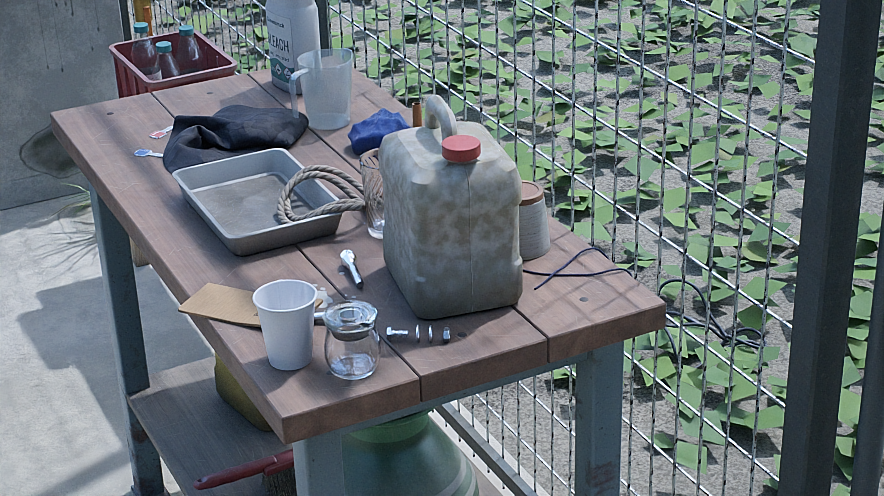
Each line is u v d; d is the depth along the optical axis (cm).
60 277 383.1
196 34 367.9
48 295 375.0
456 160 191.8
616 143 223.8
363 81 277.1
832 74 168.1
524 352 194.8
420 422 227.7
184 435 275.7
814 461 191.1
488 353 192.9
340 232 223.9
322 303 205.3
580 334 198.1
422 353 193.3
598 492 217.0
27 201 420.5
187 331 357.7
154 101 271.4
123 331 282.7
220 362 280.7
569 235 220.9
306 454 190.3
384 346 195.1
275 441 273.2
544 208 214.2
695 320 348.4
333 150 250.9
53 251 395.8
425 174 192.3
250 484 262.0
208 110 266.9
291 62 269.4
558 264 213.2
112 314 281.1
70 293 375.6
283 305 193.1
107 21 410.3
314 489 192.9
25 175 417.2
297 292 192.4
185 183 235.9
